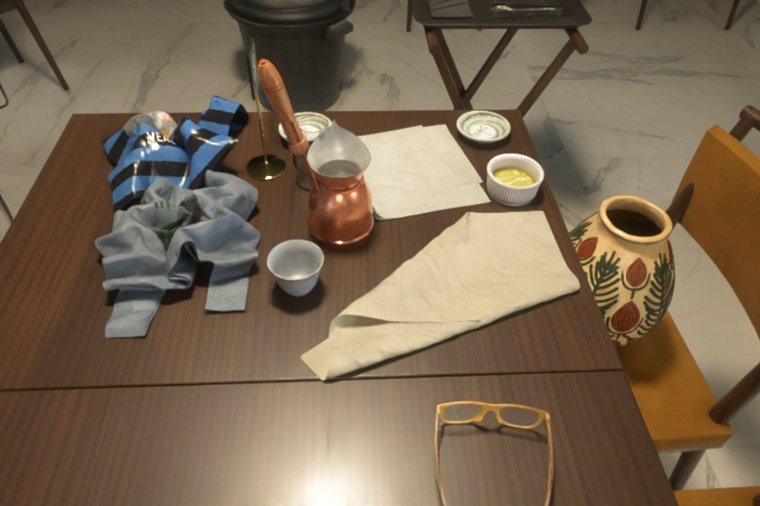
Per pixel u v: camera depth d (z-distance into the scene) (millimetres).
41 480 631
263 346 758
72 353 744
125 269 809
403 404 704
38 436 666
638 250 913
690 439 990
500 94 2651
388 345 744
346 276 846
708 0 3436
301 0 2180
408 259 872
